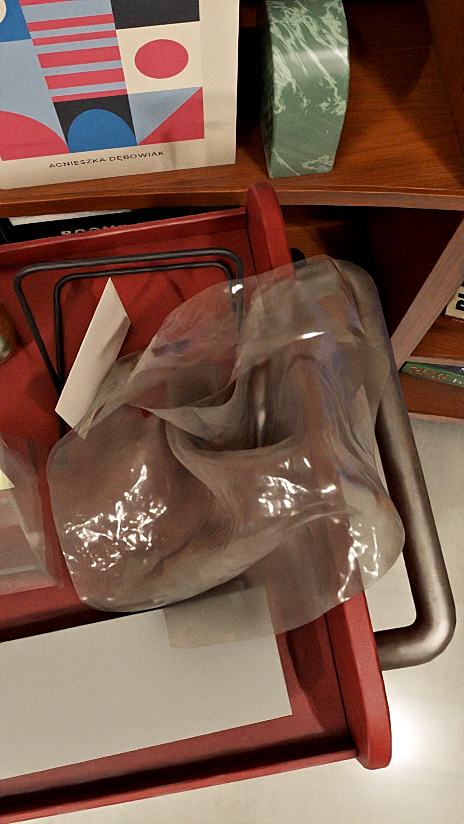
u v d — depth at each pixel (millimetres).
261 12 575
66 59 516
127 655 427
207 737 444
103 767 439
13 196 656
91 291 520
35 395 500
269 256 448
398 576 1375
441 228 748
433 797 1275
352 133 676
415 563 458
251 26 707
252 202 482
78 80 538
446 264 778
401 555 1385
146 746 414
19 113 564
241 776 418
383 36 705
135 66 532
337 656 443
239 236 533
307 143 617
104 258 391
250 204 494
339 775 1284
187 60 533
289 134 601
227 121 607
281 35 545
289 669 455
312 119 587
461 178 664
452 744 1298
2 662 426
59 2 467
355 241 1042
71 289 521
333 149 630
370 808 1270
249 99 685
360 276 507
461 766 1289
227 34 513
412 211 833
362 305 501
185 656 428
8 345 489
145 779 437
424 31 707
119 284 522
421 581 455
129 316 515
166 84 554
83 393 462
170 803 1269
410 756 1292
